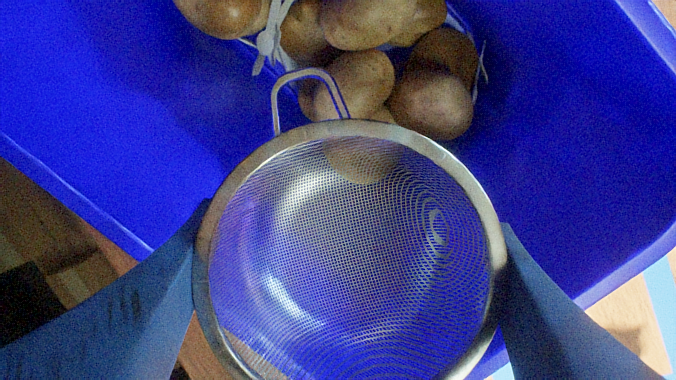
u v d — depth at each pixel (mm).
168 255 112
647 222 265
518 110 450
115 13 393
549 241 313
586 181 323
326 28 445
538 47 388
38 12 311
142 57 410
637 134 287
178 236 119
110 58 372
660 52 222
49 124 283
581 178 329
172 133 367
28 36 302
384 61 457
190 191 336
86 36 355
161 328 99
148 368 94
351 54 463
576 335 97
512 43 452
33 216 1266
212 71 493
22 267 1690
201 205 133
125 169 304
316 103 466
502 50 494
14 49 290
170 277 105
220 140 412
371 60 451
